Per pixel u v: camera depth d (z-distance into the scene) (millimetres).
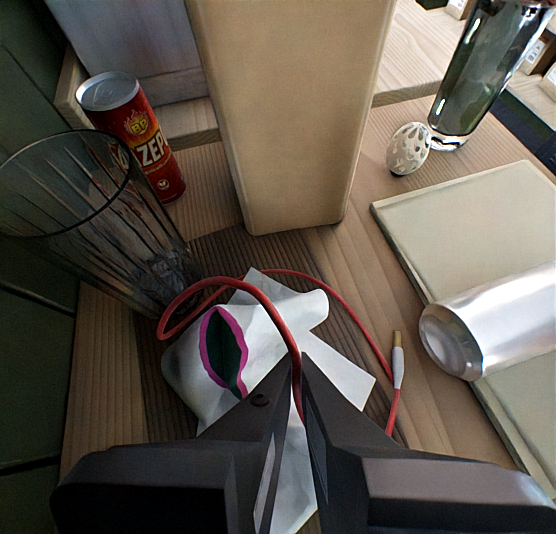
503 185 297
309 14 135
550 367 211
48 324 235
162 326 170
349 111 183
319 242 288
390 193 314
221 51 141
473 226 275
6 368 191
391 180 323
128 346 249
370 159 341
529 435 192
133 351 246
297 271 270
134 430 217
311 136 197
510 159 327
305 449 150
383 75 424
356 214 303
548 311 174
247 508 55
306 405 95
